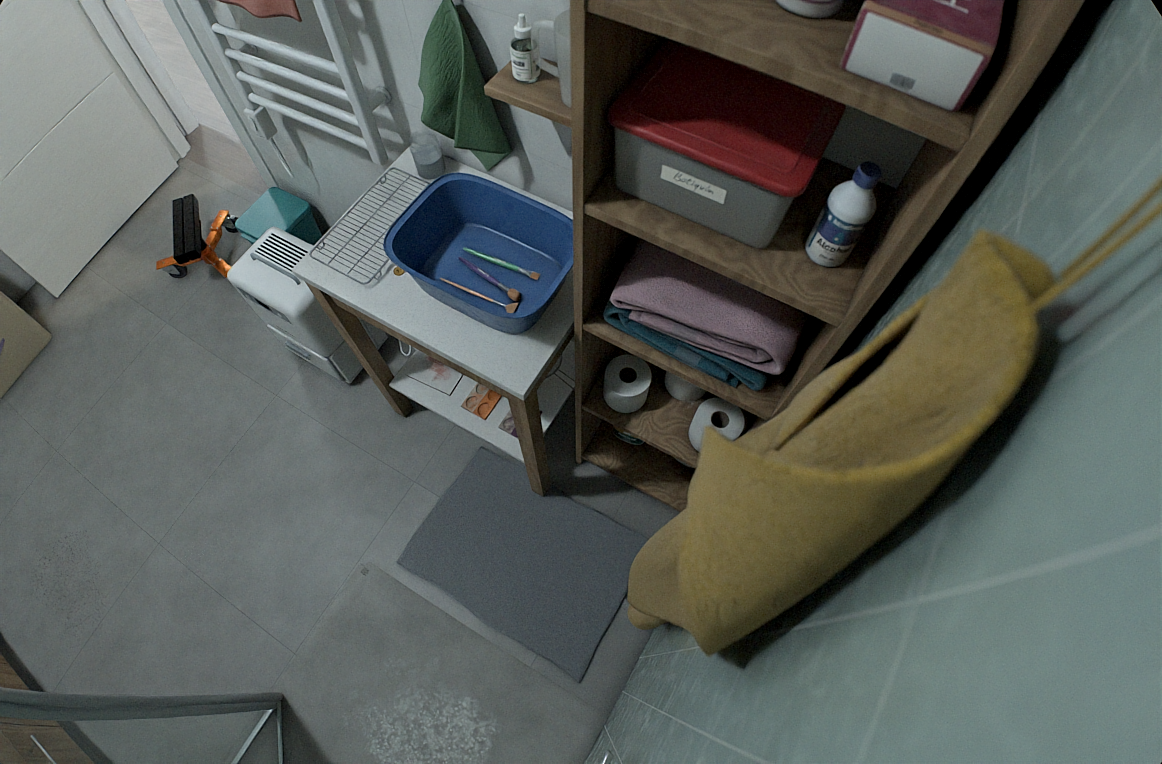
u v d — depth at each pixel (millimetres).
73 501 1820
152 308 2150
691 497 432
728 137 708
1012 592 207
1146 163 235
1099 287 243
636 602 1295
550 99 958
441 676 1608
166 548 1759
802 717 341
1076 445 211
